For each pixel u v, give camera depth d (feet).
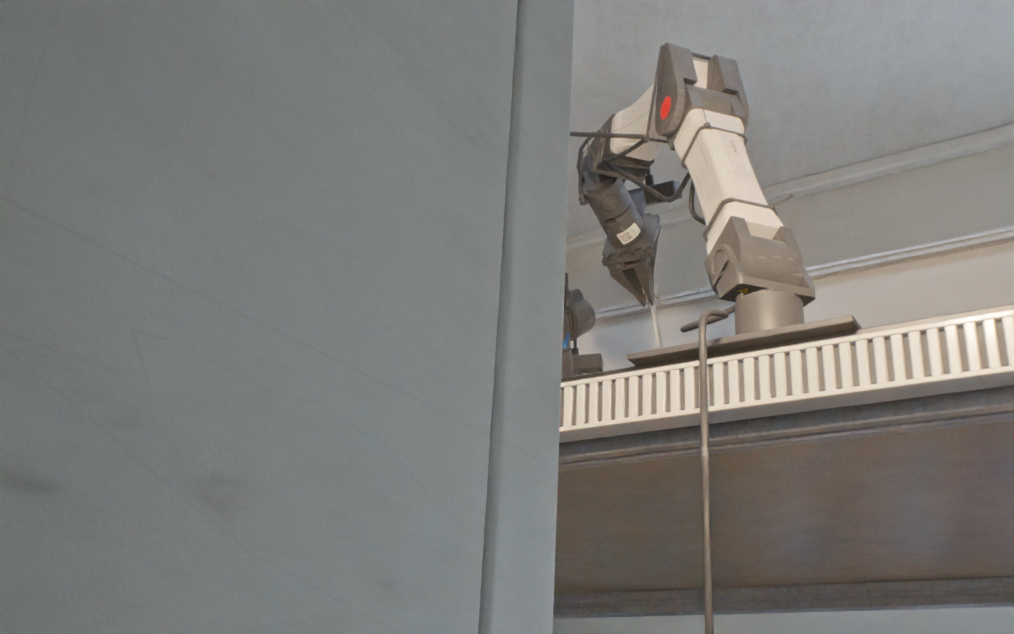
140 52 0.326
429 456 0.417
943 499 3.644
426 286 0.436
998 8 9.306
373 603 0.373
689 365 2.677
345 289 0.391
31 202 0.283
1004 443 3.012
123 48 0.320
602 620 11.656
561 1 0.603
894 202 11.500
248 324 0.345
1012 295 5.538
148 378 0.306
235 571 0.321
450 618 0.410
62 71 0.299
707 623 2.305
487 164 0.497
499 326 0.487
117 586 0.285
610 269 4.865
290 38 0.389
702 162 3.535
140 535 0.294
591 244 13.580
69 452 0.280
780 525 4.164
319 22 0.406
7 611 0.257
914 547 4.418
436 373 0.431
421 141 0.452
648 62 10.286
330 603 0.354
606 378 2.803
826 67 10.210
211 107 0.348
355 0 0.429
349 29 0.422
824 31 9.718
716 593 5.666
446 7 0.490
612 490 3.778
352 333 0.390
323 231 0.386
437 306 0.440
